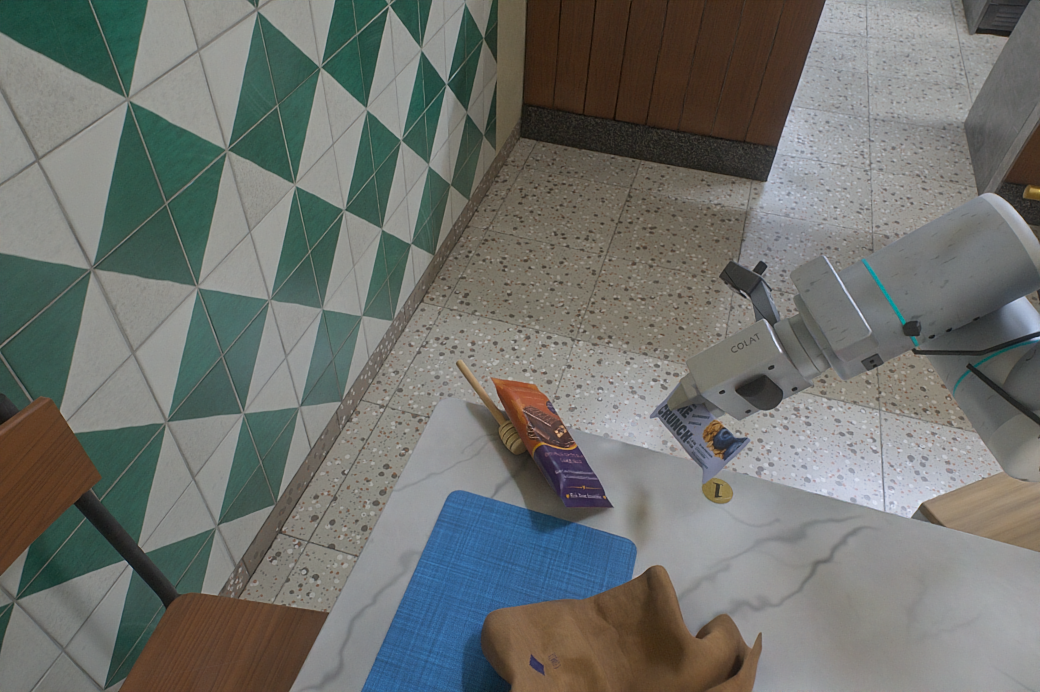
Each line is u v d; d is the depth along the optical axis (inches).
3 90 30.31
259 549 60.81
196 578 52.62
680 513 32.21
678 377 77.87
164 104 38.79
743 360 28.92
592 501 31.44
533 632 27.08
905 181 105.66
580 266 90.33
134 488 43.69
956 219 26.65
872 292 27.29
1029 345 26.92
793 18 89.95
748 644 28.35
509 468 33.50
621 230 95.78
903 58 133.49
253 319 51.67
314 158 54.53
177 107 39.75
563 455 32.22
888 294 27.01
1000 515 39.35
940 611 29.62
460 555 30.35
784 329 29.43
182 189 41.64
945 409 76.13
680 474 33.65
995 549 31.66
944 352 27.70
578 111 105.84
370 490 66.73
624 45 97.87
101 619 43.72
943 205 101.74
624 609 28.18
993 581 30.63
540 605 28.13
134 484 43.60
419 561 30.11
